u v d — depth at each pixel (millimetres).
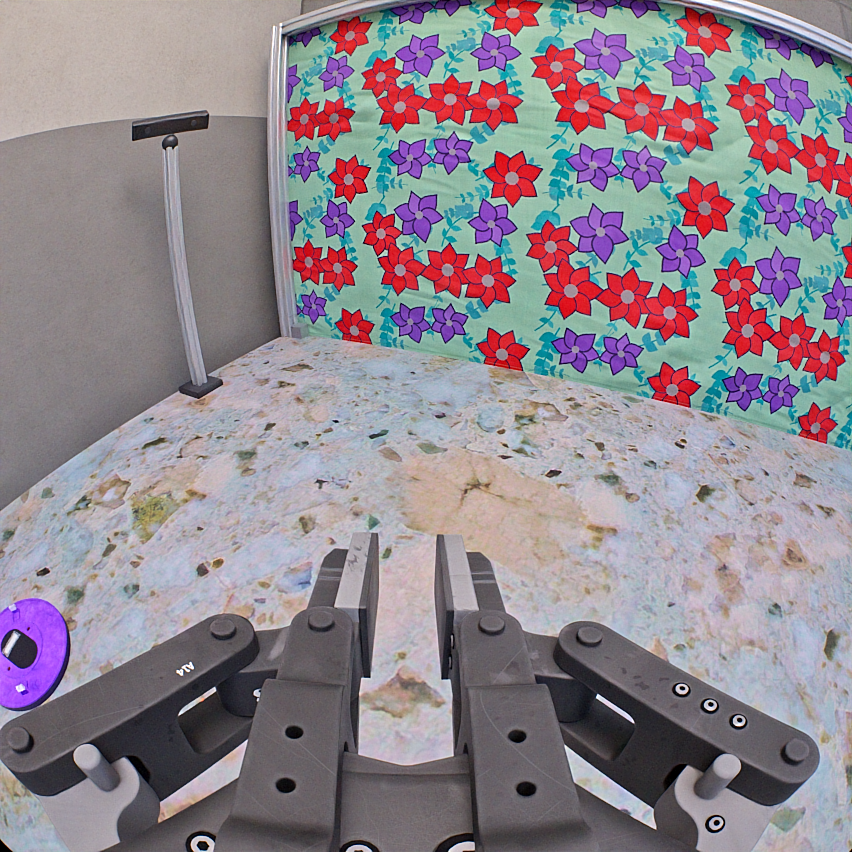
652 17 357
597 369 676
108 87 385
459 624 83
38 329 438
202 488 450
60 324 475
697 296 549
